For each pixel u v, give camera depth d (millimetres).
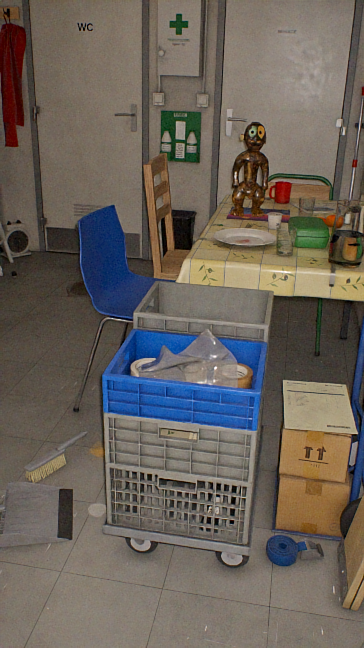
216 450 1531
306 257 2098
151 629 1537
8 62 4015
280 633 1537
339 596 1651
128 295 2515
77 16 3902
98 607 1595
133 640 1506
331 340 3230
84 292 3803
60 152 4277
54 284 3926
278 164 4039
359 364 1924
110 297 2448
